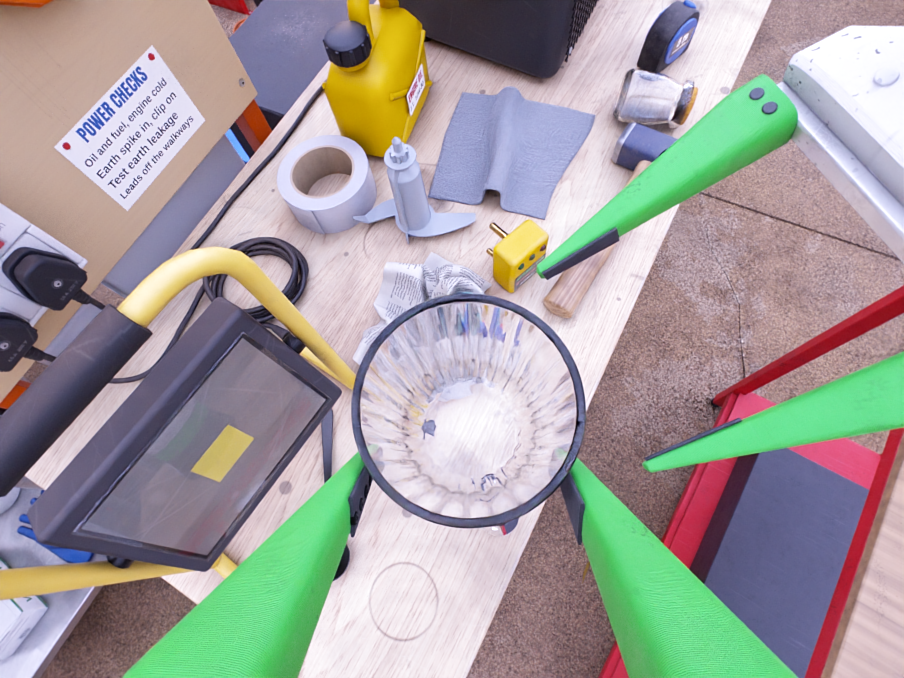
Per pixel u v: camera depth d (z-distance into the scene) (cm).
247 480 38.0
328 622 44.6
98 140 49.5
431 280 53.2
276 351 35.7
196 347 31.9
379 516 47.5
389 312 52.9
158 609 127.3
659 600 8.4
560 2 54.7
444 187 60.8
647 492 125.1
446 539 46.1
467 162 62.1
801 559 94.6
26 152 44.4
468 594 44.2
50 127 45.3
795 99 16.0
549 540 123.4
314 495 12.2
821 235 145.9
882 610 47.6
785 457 101.6
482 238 57.9
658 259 148.7
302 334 37.8
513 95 63.3
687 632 7.7
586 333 52.1
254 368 34.8
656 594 8.5
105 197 52.6
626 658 8.7
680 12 58.7
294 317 35.4
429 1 63.7
